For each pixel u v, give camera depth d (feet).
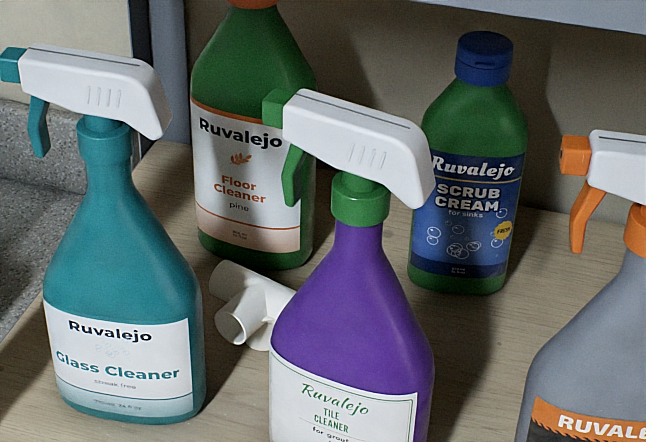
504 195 2.615
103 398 2.373
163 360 2.287
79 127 2.046
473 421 2.454
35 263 3.304
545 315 2.756
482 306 2.779
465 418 2.460
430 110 2.562
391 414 2.094
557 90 2.954
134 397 2.353
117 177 2.087
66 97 1.992
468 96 2.478
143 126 1.998
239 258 2.867
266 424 2.431
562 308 2.780
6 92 3.525
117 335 2.250
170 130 3.376
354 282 1.981
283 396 2.198
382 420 2.106
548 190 3.143
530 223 3.078
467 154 2.548
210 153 2.710
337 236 1.969
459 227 2.673
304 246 2.846
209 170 2.744
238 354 2.613
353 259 1.967
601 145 1.773
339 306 2.015
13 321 3.089
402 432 2.127
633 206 1.879
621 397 2.006
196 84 2.630
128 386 2.335
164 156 3.314
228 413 2.455
